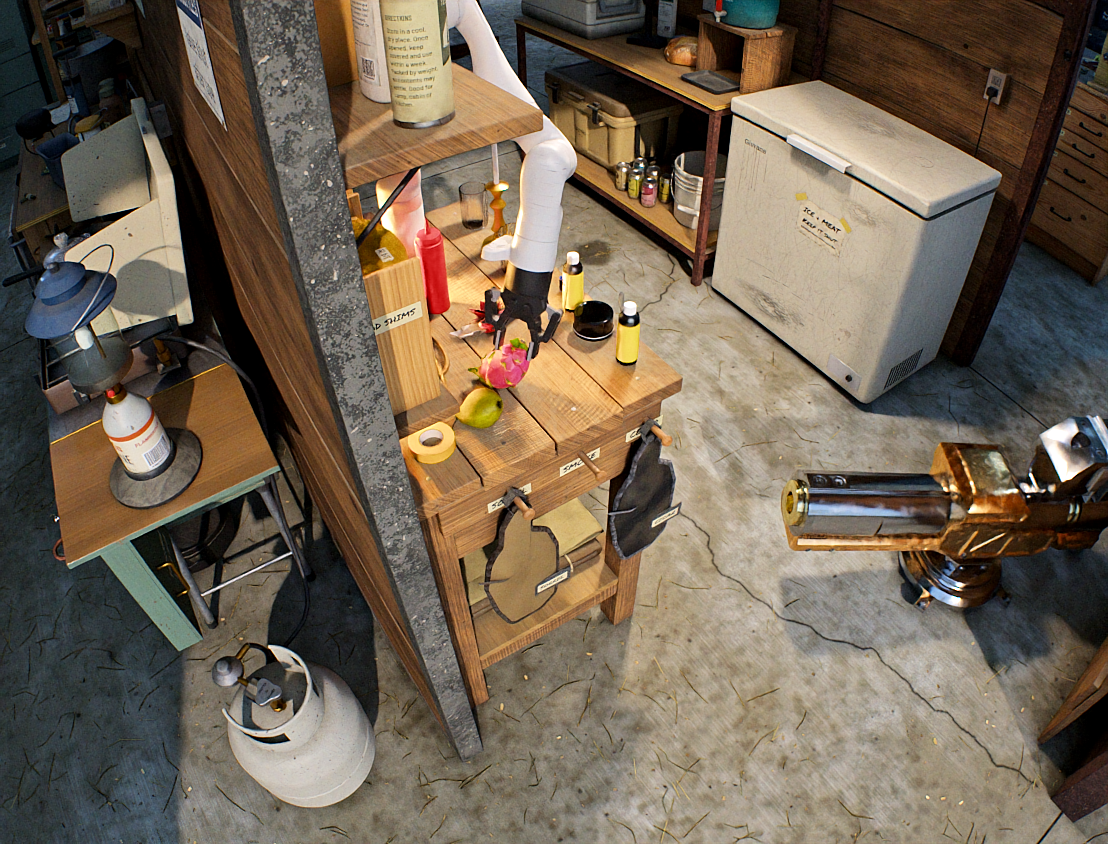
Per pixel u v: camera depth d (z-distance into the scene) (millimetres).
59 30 3221
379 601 1546
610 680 1826
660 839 1525
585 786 1627
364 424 841
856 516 1721
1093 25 4578
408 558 1044
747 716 1737
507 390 1333
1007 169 2112
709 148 2553
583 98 3201
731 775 1629
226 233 1330
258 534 2154
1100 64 2552
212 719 1725
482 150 3922
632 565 1759
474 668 1637
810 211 2291
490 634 1666
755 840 1507
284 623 1940
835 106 2340
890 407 2493
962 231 2095
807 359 2610
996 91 1961
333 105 788
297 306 793
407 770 1655
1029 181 2052
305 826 1539
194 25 750
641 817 1566
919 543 1780
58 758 1594
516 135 751
